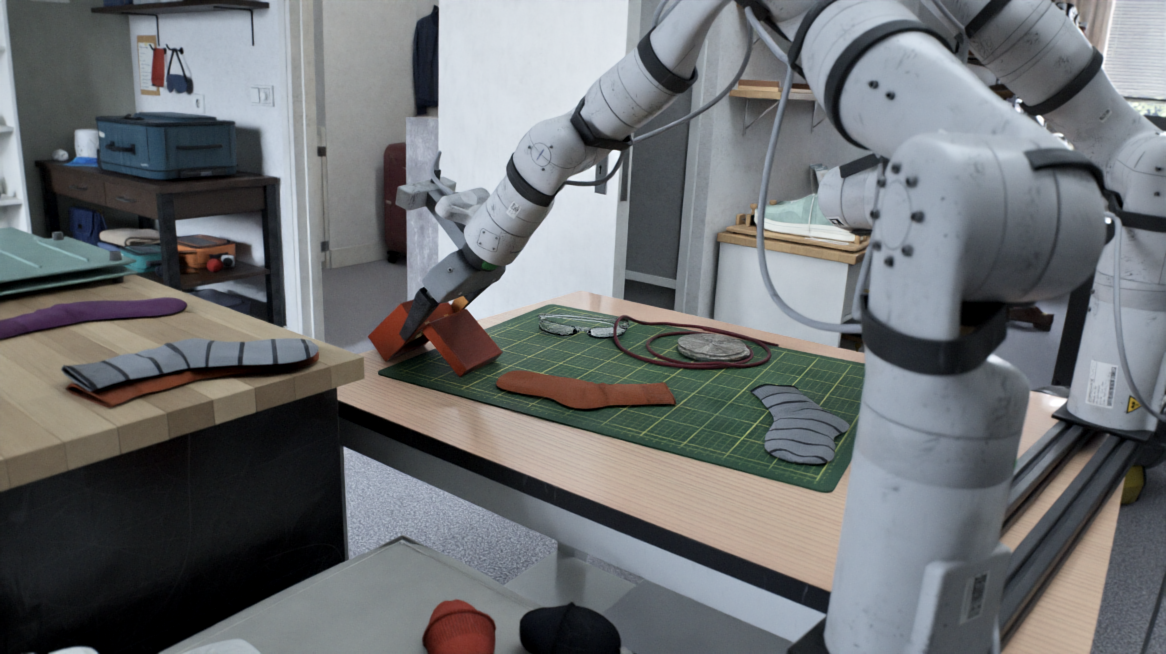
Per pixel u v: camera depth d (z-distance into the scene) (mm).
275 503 844
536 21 2115
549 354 1203
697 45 820
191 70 3531
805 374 1168
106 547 707
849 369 1198
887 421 469
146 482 726
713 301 2303
